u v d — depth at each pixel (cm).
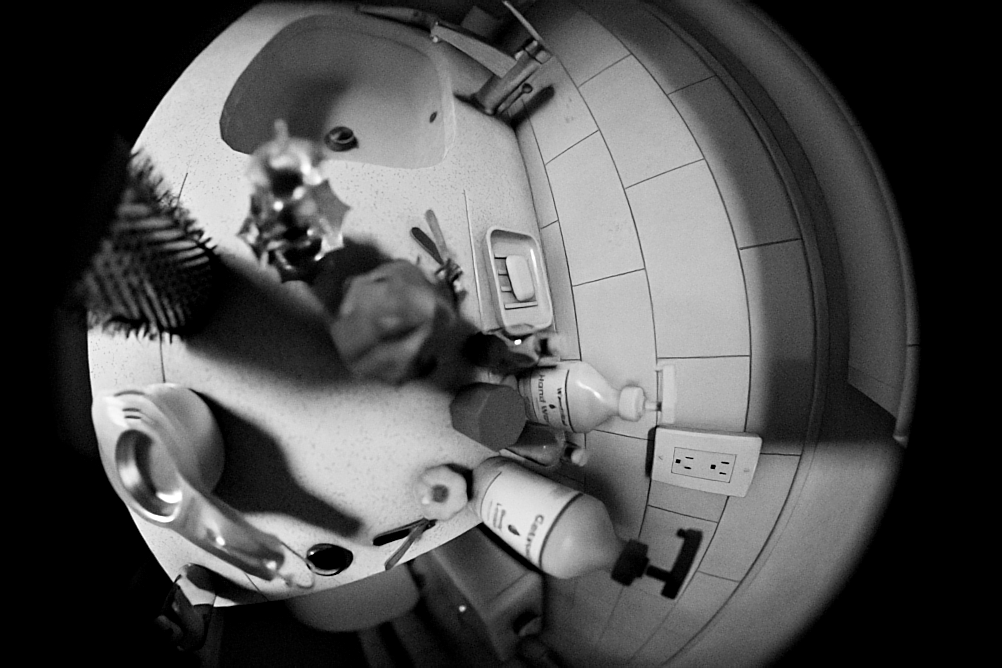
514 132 29.7
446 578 44.4
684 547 7.1
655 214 17.9
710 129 9.8
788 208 6.7
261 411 11.4
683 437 16.9
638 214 19.3
